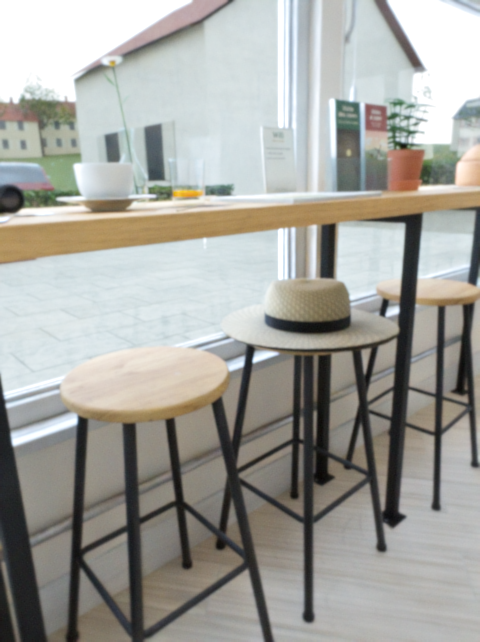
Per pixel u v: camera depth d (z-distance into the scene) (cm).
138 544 75.6
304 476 101.7
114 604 84.4
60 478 99.9
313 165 132.8
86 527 106.4
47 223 54.0
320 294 99.1
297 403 131.0
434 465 138.1
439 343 133.3
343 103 112.1
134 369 85.8
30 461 94.9
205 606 110.0
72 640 101.8
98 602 111.2
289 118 128.7
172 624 105.8
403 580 115.6
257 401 134.9
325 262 134.6
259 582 94.2
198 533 128.2
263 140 107.5
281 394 141.2
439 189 136.1
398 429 127.2
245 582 116.2
